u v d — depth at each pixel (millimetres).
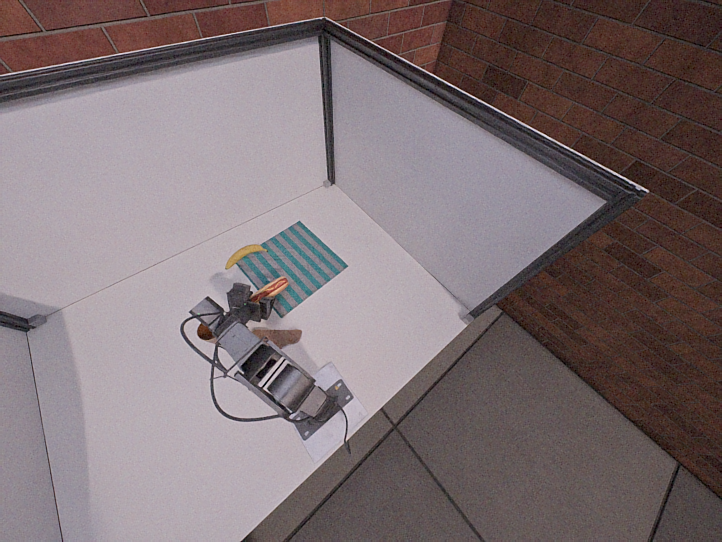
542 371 1701
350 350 864
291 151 1022
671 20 740
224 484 666
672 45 761
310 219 1159
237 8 695
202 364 814
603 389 1610
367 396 793
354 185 1148
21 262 717
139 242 891
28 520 566
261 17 741
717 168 818
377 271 1034
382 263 1056
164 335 855
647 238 1046
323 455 702
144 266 969
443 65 1299
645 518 1336
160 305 908
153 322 875
